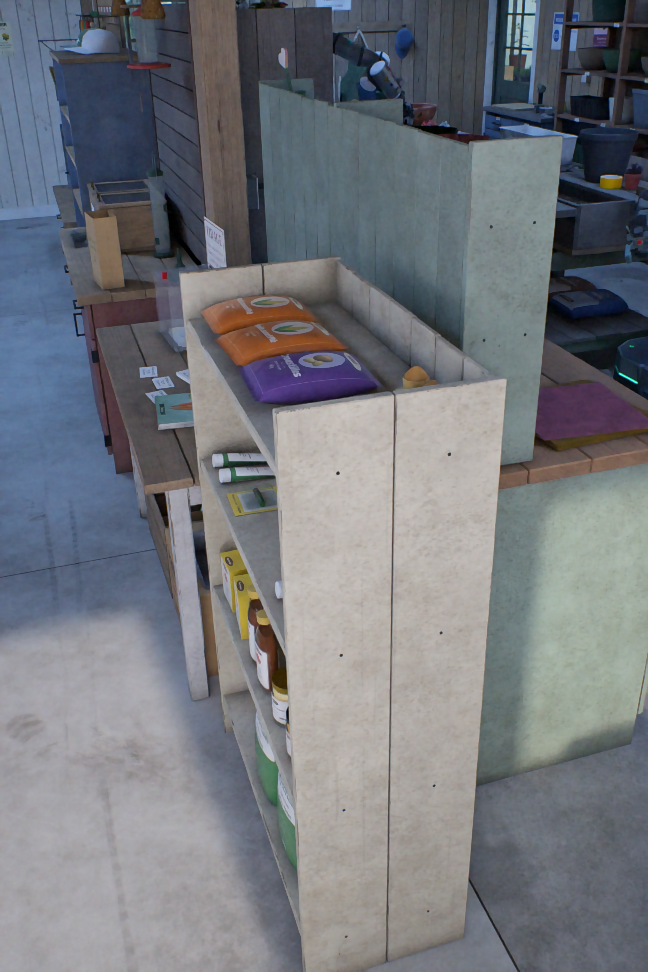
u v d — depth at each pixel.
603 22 6.792
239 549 1.795
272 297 1.915
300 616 1.441
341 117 2.227
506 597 2.084
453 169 1.691
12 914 2.048
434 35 9.148
